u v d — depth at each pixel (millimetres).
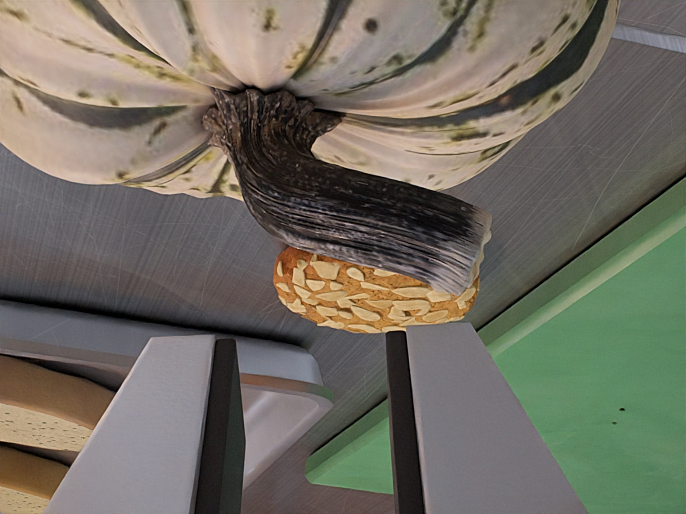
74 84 205
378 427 573
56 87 206
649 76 323
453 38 192
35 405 540
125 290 477
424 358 128
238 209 408
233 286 467
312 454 665
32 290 484
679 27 303
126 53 200
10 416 549
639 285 405
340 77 194
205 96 209
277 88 204
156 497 111
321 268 410
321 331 503
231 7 185
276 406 567
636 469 600
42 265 461
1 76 211
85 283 474
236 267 451
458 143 212
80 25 195
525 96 208
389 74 194
